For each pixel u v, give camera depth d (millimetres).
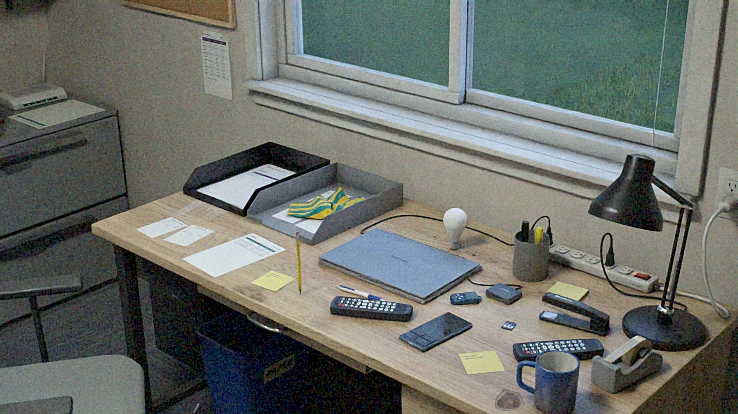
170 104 3465
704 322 2103
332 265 2356
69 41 3796
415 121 2687
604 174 2307
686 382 2015
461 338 2058
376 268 2314
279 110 3073
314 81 3020
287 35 3052
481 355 1995
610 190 1770
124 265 2658
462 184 2651
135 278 2698
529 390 1836
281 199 2714
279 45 3079
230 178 2896
